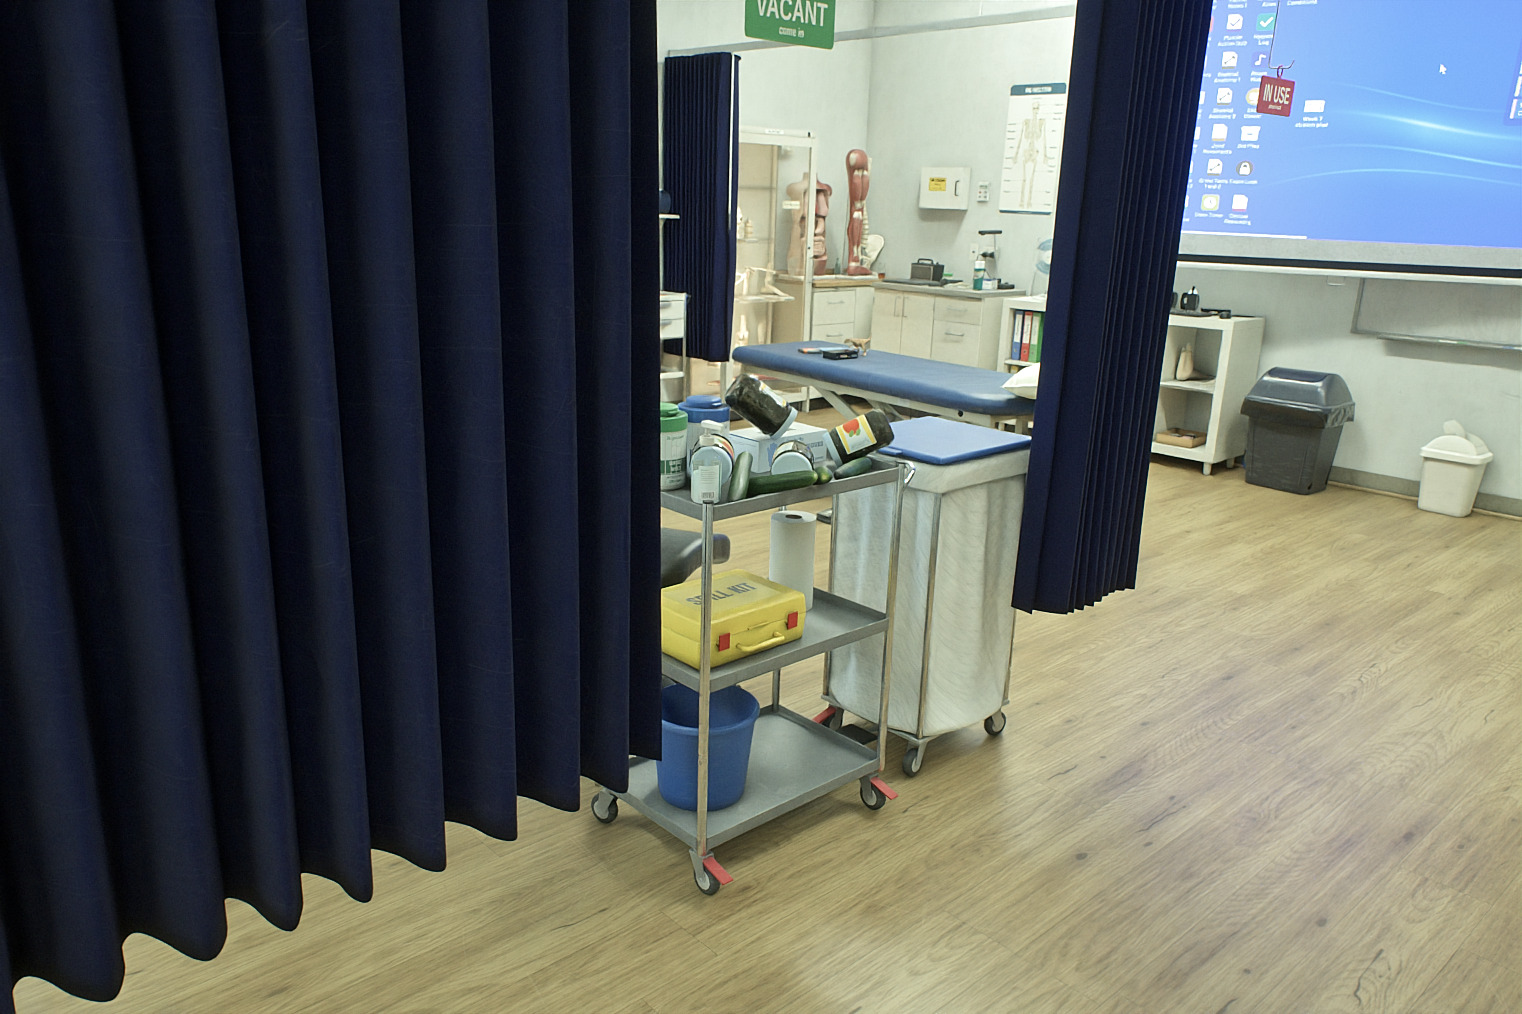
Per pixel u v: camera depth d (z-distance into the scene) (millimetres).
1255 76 5796
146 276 1308
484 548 1701
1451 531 5389
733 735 2485
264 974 2157
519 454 1785
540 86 1600
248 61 1406
